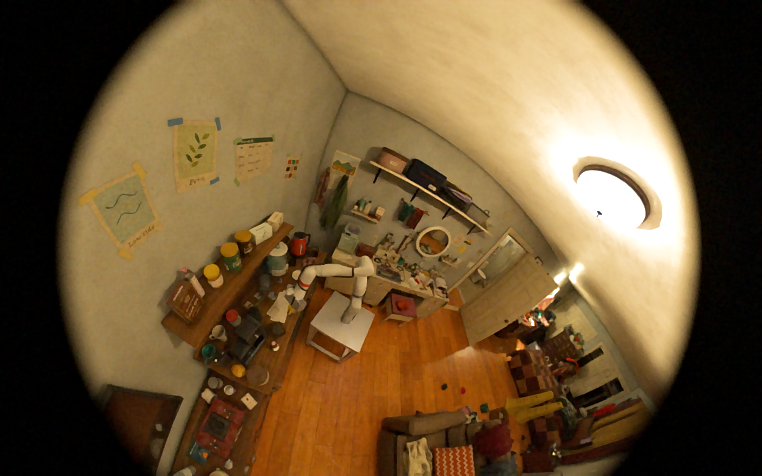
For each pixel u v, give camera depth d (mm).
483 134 696
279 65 322
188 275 325
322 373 1325
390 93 804
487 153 933
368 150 1407
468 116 608
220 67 145
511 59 147
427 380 1697
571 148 249
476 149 1015
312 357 1411
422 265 2341
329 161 1480
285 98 500
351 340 1146
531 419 1170
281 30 187
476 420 1178
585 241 621
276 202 995
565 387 1484
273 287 1013
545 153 403
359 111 1159
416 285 2001
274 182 851
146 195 143
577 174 313
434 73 395
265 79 323
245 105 333
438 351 2155
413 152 1396
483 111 477
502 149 700
